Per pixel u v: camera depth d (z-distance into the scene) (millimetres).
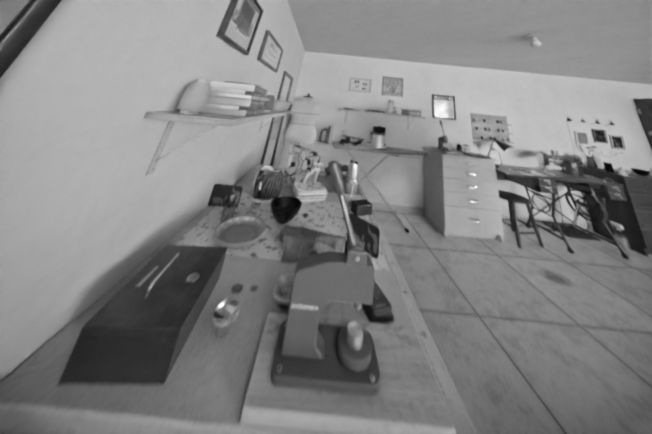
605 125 2641
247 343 373
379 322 427
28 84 278
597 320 1179
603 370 932
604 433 736
